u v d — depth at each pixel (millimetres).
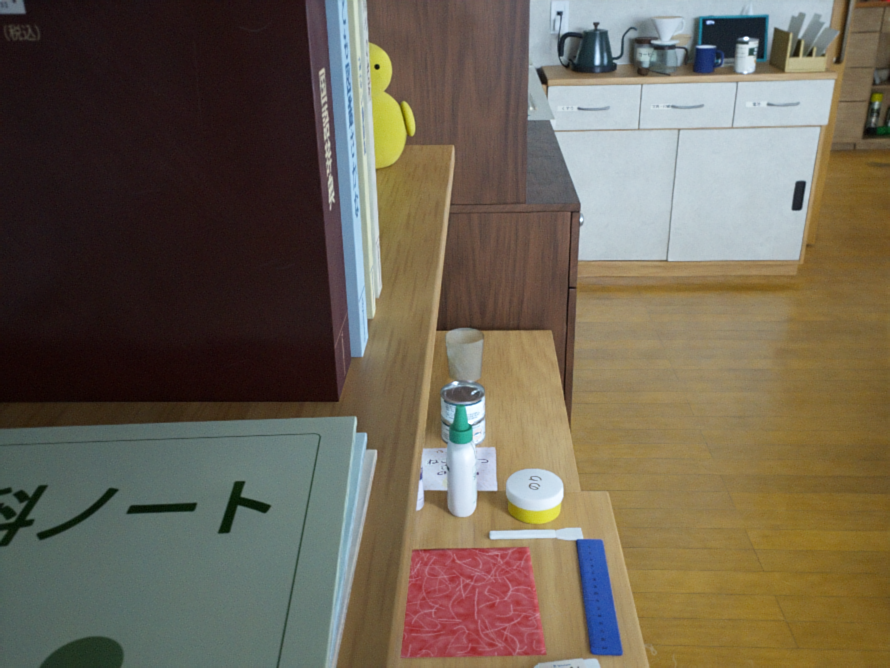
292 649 236
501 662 777
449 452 944
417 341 440
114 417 377
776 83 3233
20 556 275
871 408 2600
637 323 3192
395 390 393
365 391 393
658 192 3454
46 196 351
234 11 319
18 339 378
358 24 415
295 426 343
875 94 5517
